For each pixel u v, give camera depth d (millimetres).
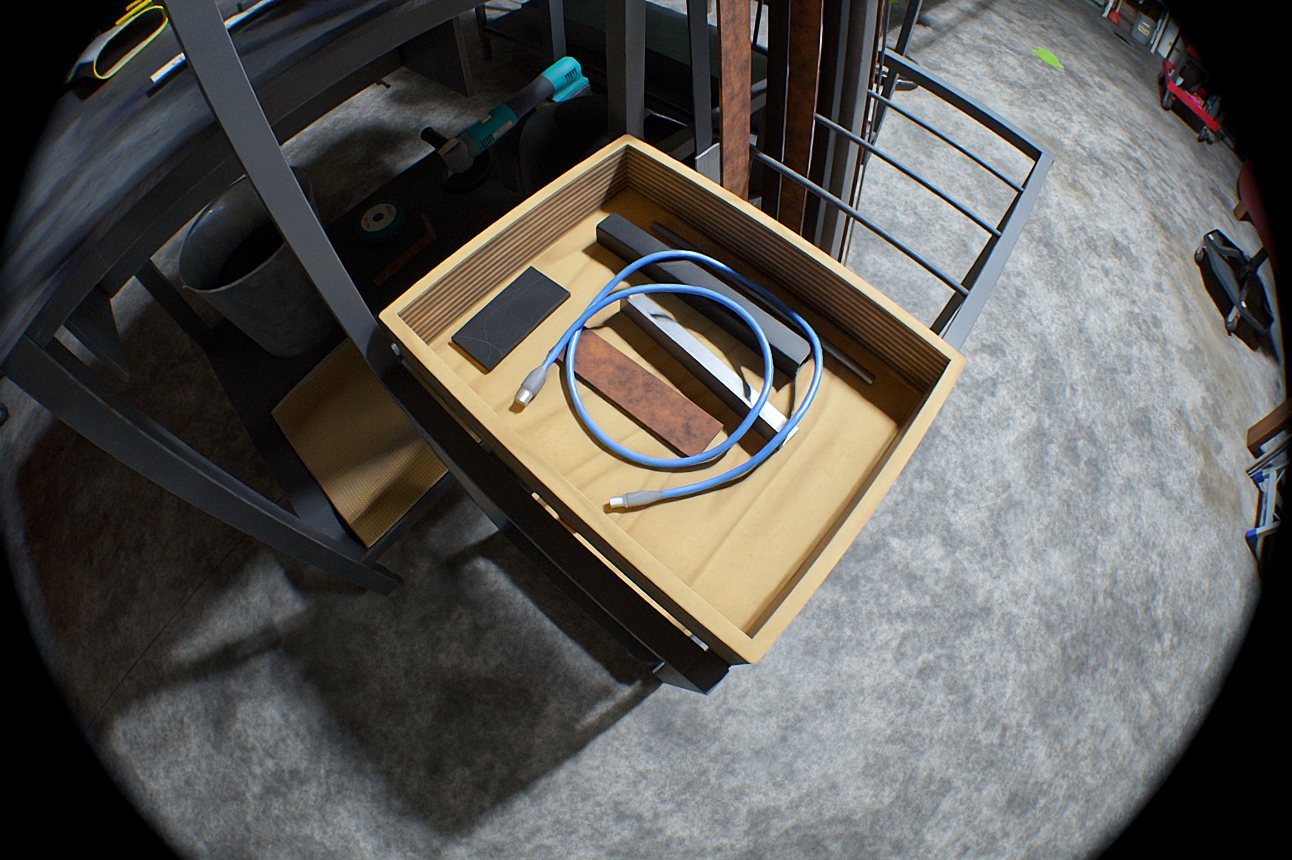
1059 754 798
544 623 976
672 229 554
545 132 821
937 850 737
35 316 204
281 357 970
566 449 451
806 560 401
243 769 784
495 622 973
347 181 1496
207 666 879
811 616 980
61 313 244
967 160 1582
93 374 316
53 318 239
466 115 1619
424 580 1003
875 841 764
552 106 848
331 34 293
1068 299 1333
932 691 900
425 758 847
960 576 1002
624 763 860
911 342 441
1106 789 729
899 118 1660
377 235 1077
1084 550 1008
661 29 1430
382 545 835
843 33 589
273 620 944
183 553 989
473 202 1141
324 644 932
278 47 294
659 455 450
